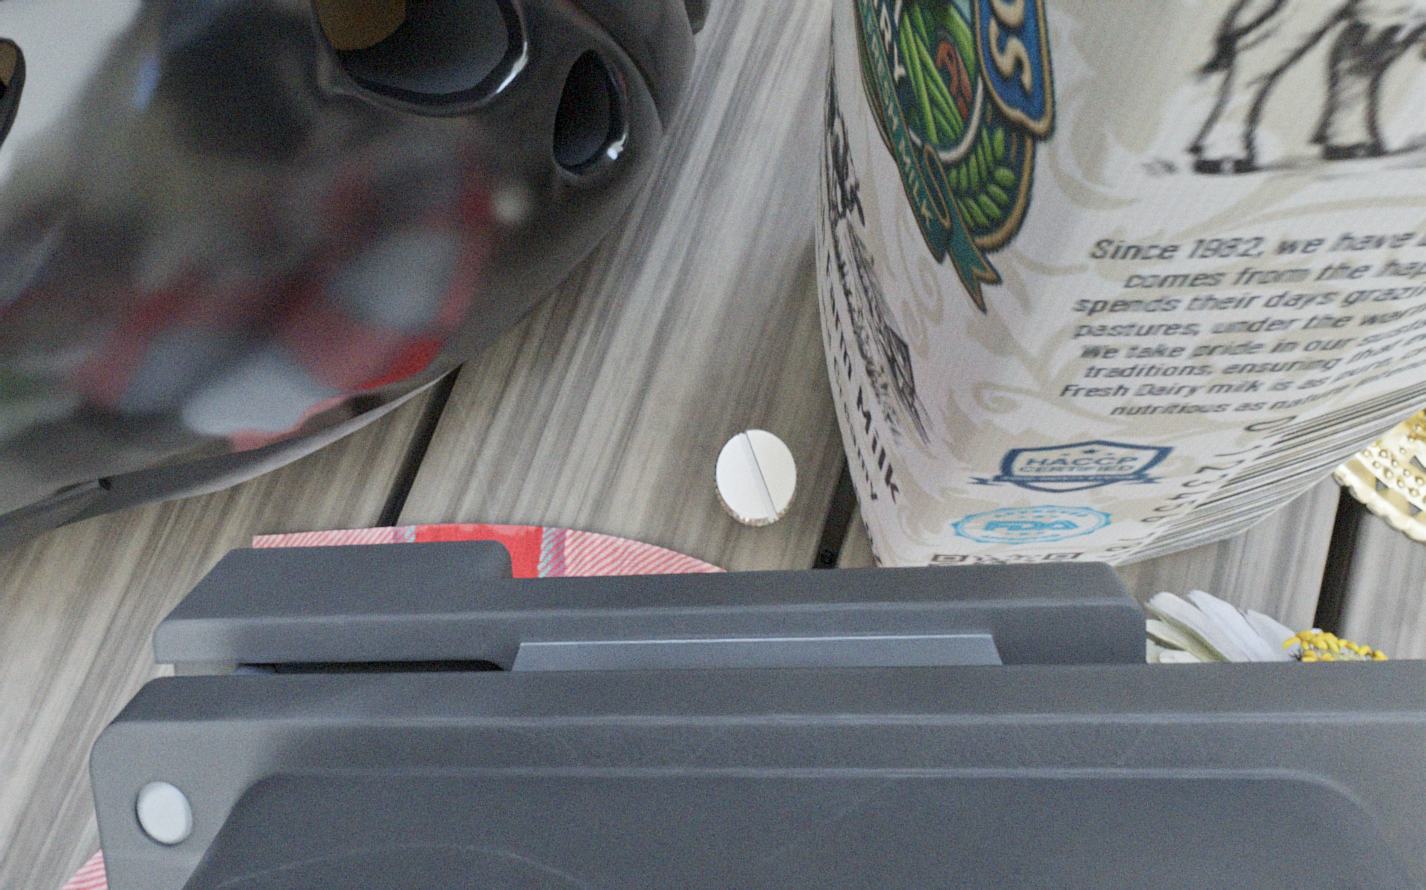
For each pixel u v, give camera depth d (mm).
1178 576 229
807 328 256
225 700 99
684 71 236
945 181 123
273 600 116
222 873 84
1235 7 77
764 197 267
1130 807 80
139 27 161
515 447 257
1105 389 132
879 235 155
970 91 110
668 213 269
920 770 86
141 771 98
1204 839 76
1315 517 229
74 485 217
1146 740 83
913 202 136
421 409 264
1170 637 202
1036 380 132
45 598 263
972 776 85
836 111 174
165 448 213
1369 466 229
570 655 105
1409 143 89
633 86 218
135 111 166
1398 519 225
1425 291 110
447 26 203
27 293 180
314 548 127
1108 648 99
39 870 245
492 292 219
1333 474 230
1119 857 76
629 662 103
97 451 208
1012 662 101
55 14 159
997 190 111
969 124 112
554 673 97
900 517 196
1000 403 139
